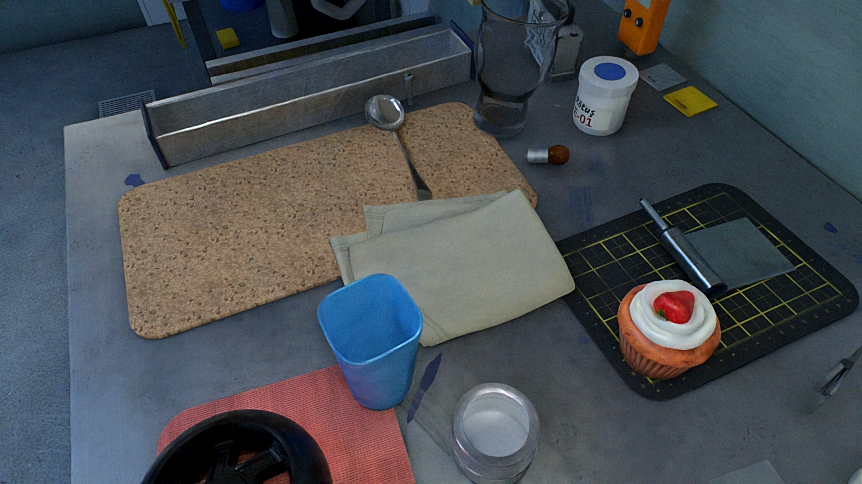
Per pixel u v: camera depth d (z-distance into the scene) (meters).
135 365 0.500
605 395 0.473
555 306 0.529
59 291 1.671
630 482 0.429
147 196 0.624
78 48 2.487
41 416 1.431
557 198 0.616
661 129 0.685
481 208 0.570
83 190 0.639
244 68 1.464
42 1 2.385
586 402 0.469
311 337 0.513
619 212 0.602
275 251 0.571
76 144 0.689
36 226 1.834
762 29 0.687
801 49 0.650
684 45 0.804
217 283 0.547
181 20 2.623
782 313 0.515
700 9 0.761
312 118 0.694
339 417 0.460
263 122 0.669
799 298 0.525
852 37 0.597
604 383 0.479
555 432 0.454
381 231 0.571
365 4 2.247
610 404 0.468
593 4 0.872
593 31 0.825
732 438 0.449
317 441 0.448
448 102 0.719
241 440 0.403
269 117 0.668
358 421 0.458
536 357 0.496
